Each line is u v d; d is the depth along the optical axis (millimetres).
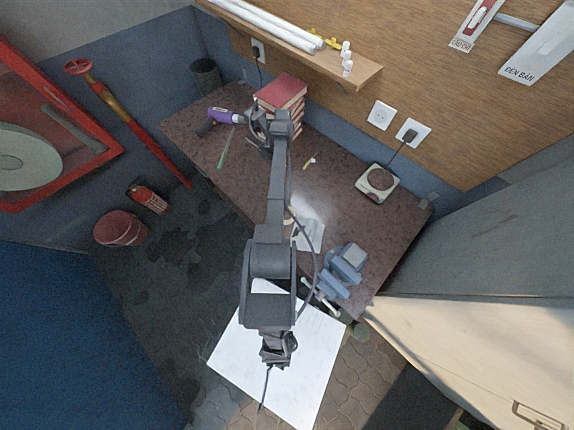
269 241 292
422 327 650
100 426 811
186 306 1401
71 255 1403
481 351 477
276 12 706
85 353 979
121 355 1126
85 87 961
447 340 577
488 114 485
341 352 1288
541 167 494
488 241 460
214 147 929
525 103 430
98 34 883
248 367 639
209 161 893
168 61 1139
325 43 601
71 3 781
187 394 1194
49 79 809
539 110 422
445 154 622
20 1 702
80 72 831
